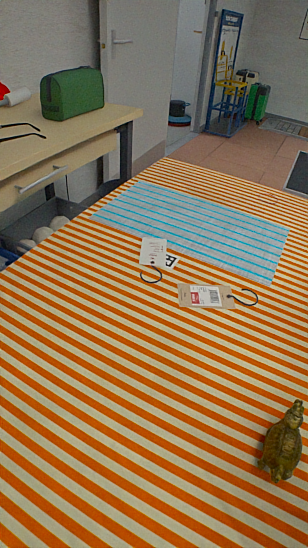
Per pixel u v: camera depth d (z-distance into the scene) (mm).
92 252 670
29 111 1123
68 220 1592
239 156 3128
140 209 807
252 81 3920
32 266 626
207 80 3232
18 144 851
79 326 524
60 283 596
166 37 2038
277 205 881
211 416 421
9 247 1372
